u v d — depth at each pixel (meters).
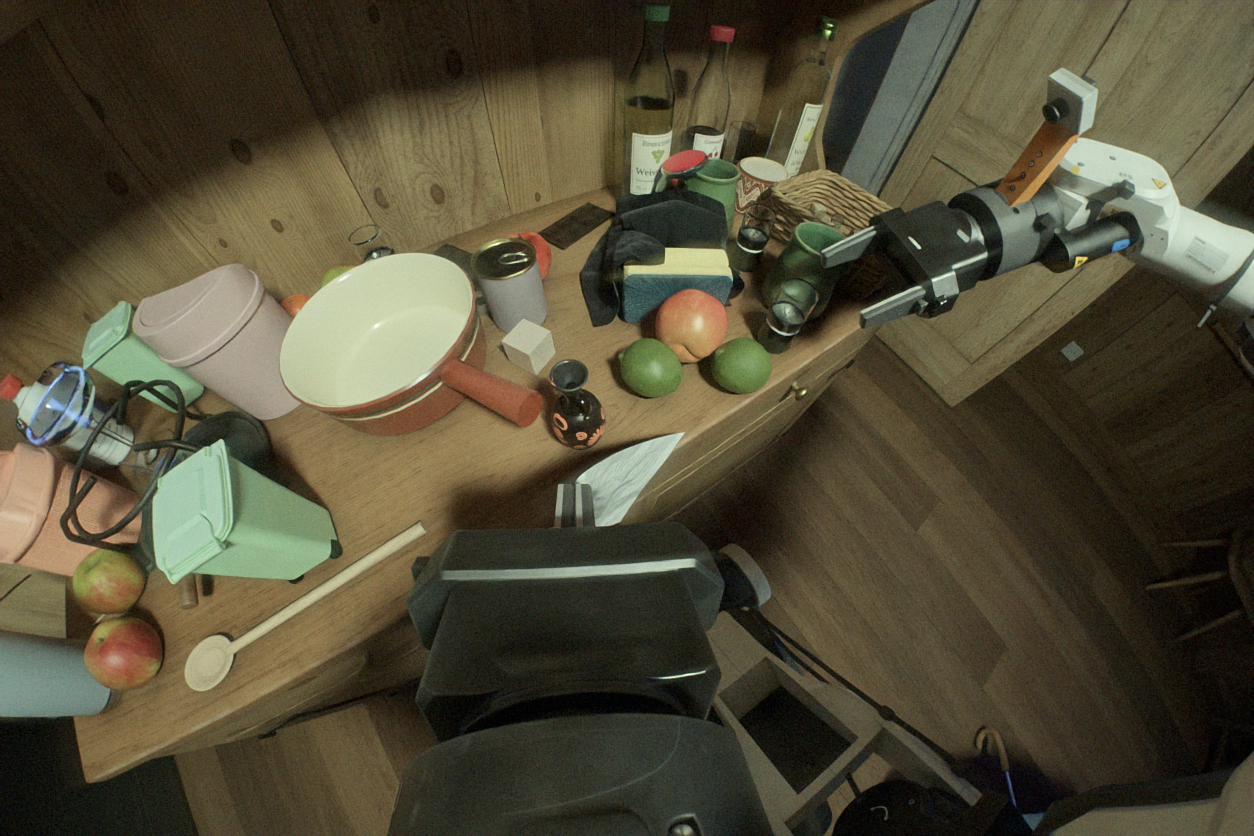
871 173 1.345
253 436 0.329
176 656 0.217
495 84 0.396
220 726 0.248
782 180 0.537
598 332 0.445
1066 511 1.265
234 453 0.316
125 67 0.145
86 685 0.146
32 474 0.154
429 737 0.814
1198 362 0.872
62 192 0.161
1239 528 0.756
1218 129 0.341
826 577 1.115
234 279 0.259
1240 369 0.711
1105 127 0.601
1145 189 0.163
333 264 0.443
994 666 0.956
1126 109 0.529
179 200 0.261
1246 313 0.136
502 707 0.070
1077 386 1.432
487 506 0.329
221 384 0.284
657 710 0.081
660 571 0.121
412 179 0.430
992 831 0.136
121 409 0.217
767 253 0.554
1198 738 0.641
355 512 0.314
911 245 0.275
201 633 0.234
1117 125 0.571
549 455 0.360
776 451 1.340
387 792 0.719
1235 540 0.733
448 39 0.325
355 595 0.277
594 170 0.586
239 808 0.591
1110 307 1.164
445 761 0.052
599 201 0.598
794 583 1.103
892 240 0.295
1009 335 1.146
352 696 0.508
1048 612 1.042
